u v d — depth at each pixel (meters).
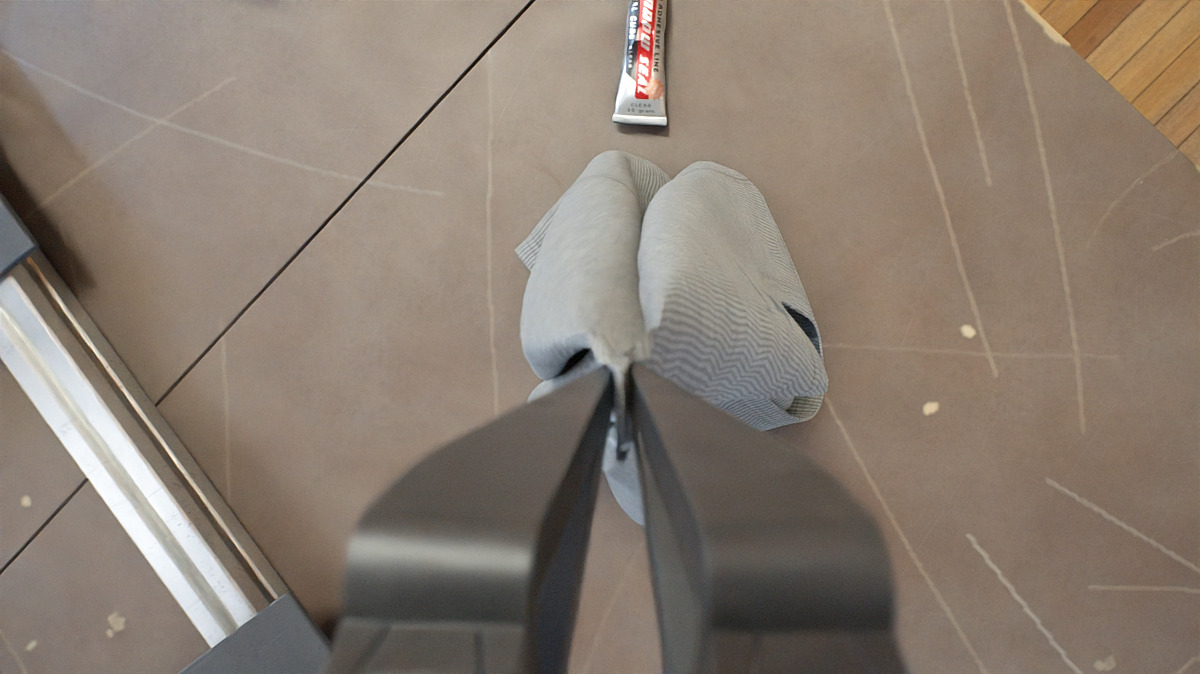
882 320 0.451
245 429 0.482
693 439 0.098
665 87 0.447
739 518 0.074
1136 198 0.438
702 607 0.072
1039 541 0.448
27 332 0.447
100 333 0.483
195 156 0.479
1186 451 0.441
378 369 0.474
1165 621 0.445
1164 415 0.441
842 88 0.448
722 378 0.218
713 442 0.096
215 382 0.482
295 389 0.479
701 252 0.228
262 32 0.473
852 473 0.455
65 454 0.491
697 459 0.090
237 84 0.475
